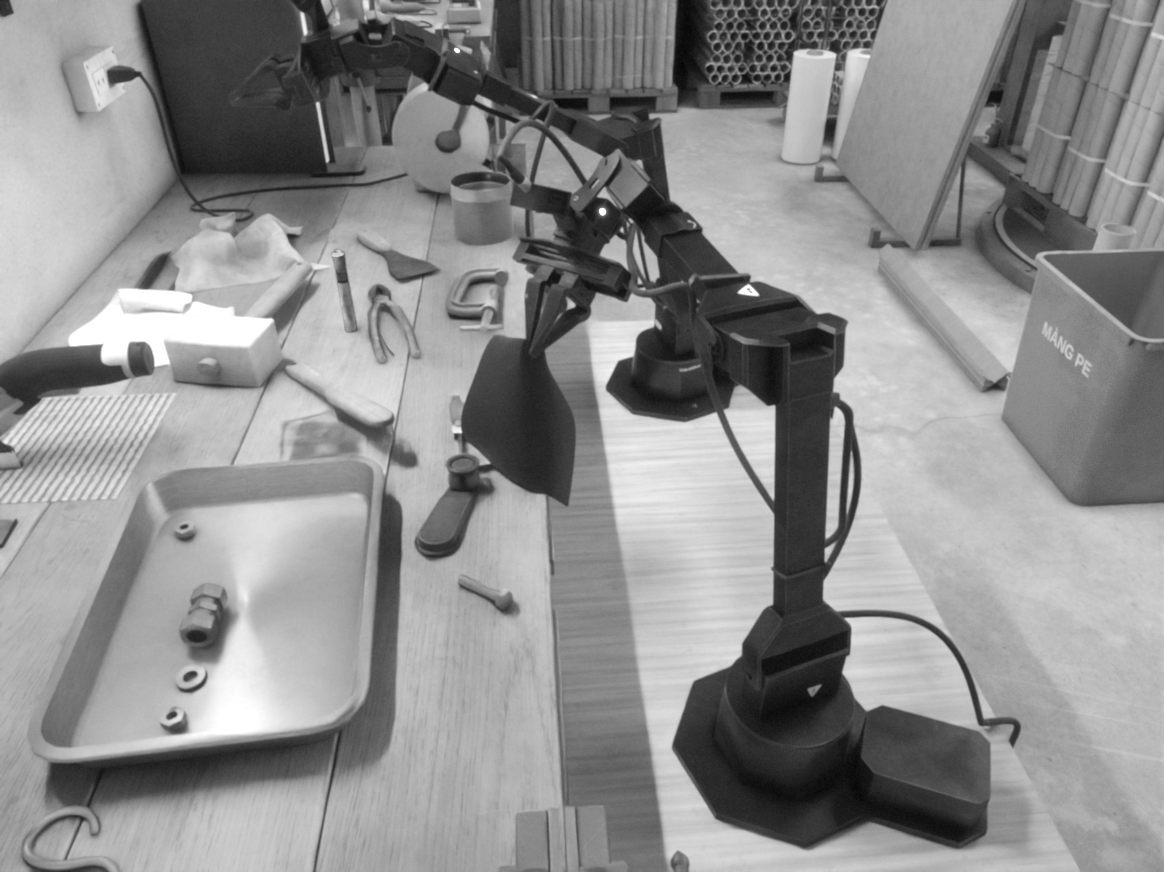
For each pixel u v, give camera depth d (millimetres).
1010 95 4450
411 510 925
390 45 1012
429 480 967
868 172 4001
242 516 914
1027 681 1810
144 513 882
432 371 1156
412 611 808
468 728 705
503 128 1836
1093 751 1675
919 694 949
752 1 5031
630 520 1182
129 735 696
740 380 702
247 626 790
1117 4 3085
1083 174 3312
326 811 647
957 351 2850
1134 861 1499
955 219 3882
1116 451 2157
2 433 960
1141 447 2155
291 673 747
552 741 695
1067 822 1556
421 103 1509
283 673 747
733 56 5183
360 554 867
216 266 1391
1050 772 1638
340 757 683
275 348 1152
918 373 2808
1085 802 1588
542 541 886
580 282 909
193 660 758
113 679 741
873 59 4052
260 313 1203
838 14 5258
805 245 3642
